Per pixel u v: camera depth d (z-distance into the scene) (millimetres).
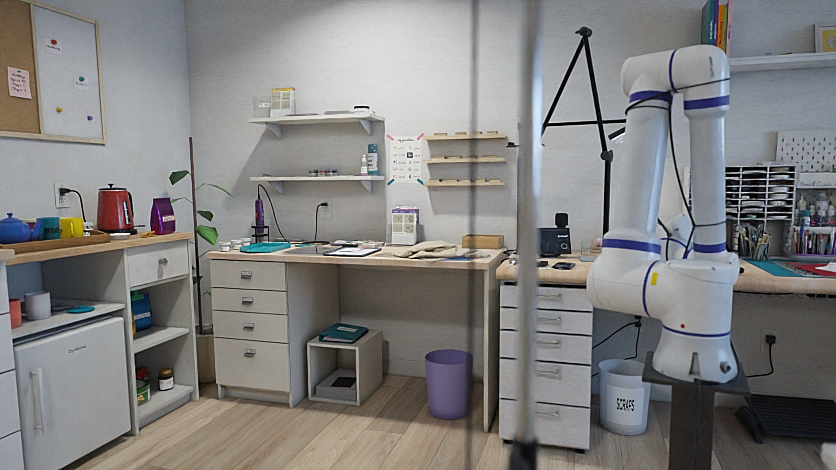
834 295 2309
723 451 2202
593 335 2776
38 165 2408
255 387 2686
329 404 2698
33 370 1915
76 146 2585
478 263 2284
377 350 2894
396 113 2948
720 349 1342
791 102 2421
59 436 2017
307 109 3096
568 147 2712
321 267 2922
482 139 2831
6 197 2277
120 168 2833
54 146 2478
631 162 1519
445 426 2446
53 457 1996
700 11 2484
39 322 2004
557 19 2663
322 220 3144
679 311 1366
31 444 1914
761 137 2468
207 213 3131
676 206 2600
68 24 2519
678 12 2510
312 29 3036
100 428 2189
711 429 1378
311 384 2751
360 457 2177
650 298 1417
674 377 1367
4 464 1714
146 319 2693
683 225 1685
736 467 2079
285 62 3104
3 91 2246
